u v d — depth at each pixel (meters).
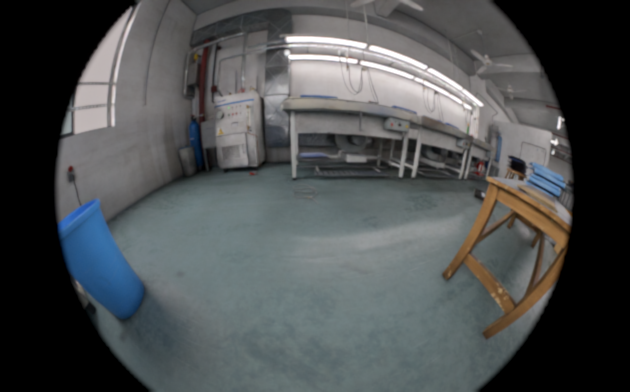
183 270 0.402
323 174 1.477
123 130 0.579
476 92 1.660
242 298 0.366
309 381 0.140
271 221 0.822
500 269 0.246
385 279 0.444
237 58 1.610
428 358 0.125
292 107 1.175
